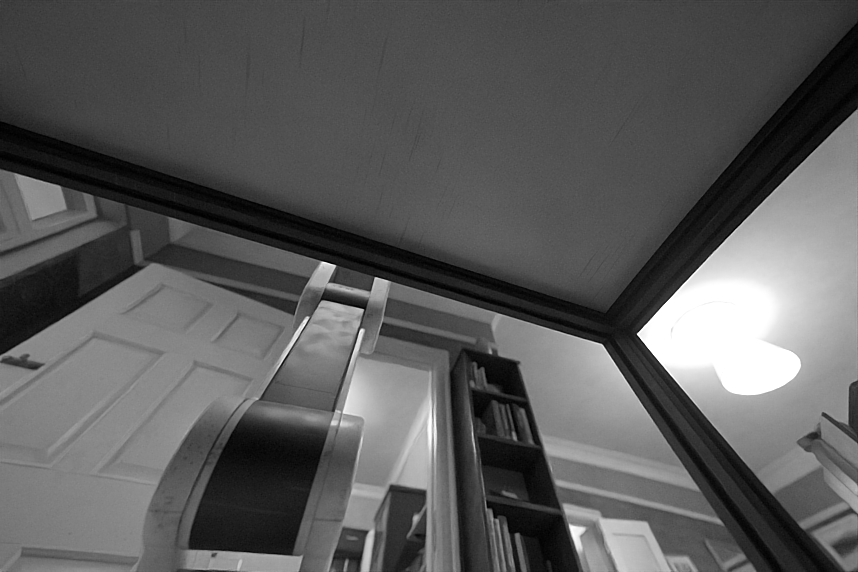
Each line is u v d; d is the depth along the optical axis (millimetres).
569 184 535
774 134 487
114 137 500
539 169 522
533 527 1662
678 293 3180
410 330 2722
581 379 3774
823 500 4166
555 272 619
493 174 526
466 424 1920
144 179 491
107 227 2177
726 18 435
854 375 3694
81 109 483
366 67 453
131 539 1210
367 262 564
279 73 457
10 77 467
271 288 2632
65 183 487
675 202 552
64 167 476
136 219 2324
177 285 2028
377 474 4715
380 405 3988
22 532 1134
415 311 2959
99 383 1494
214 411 418
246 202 536
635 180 533
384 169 521
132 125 492
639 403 3972
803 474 4337
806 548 365
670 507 4190
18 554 1108
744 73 464
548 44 442
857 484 904
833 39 451
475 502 1574
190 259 2634
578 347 3529
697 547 3924
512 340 3478
